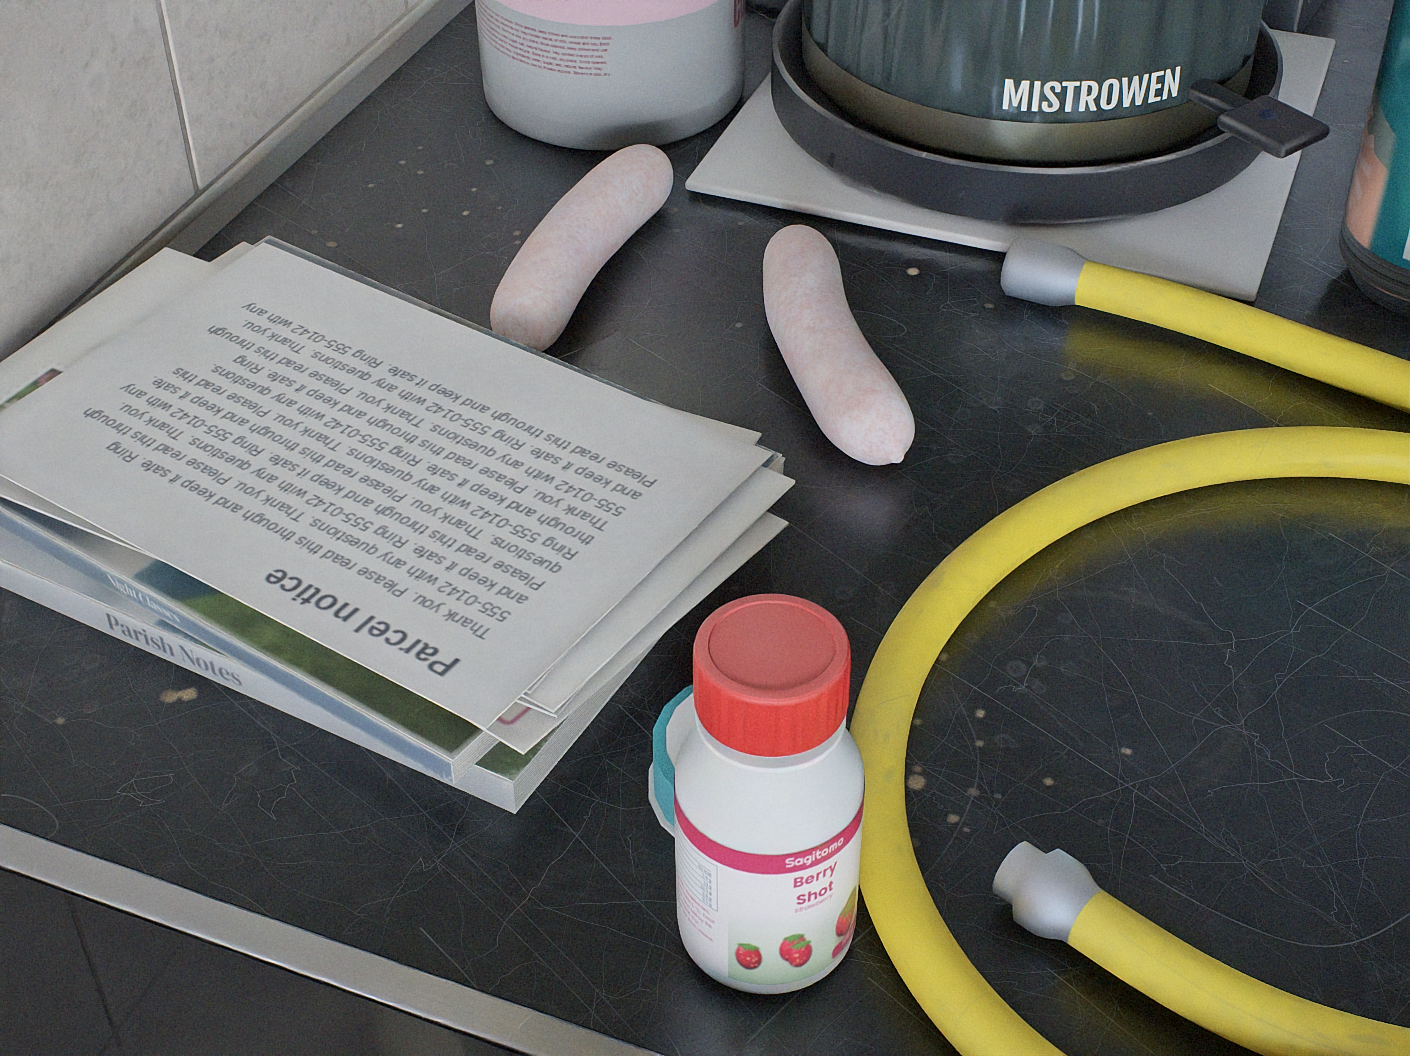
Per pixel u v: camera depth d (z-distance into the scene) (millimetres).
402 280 684
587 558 529
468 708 487
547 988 459
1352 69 794
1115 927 449
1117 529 581
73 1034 433
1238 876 482
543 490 552
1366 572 566
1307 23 821
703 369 643
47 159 622
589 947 468
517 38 729
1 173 604
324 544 535
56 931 454
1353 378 621
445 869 486
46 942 452
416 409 580
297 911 476
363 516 544
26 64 602
